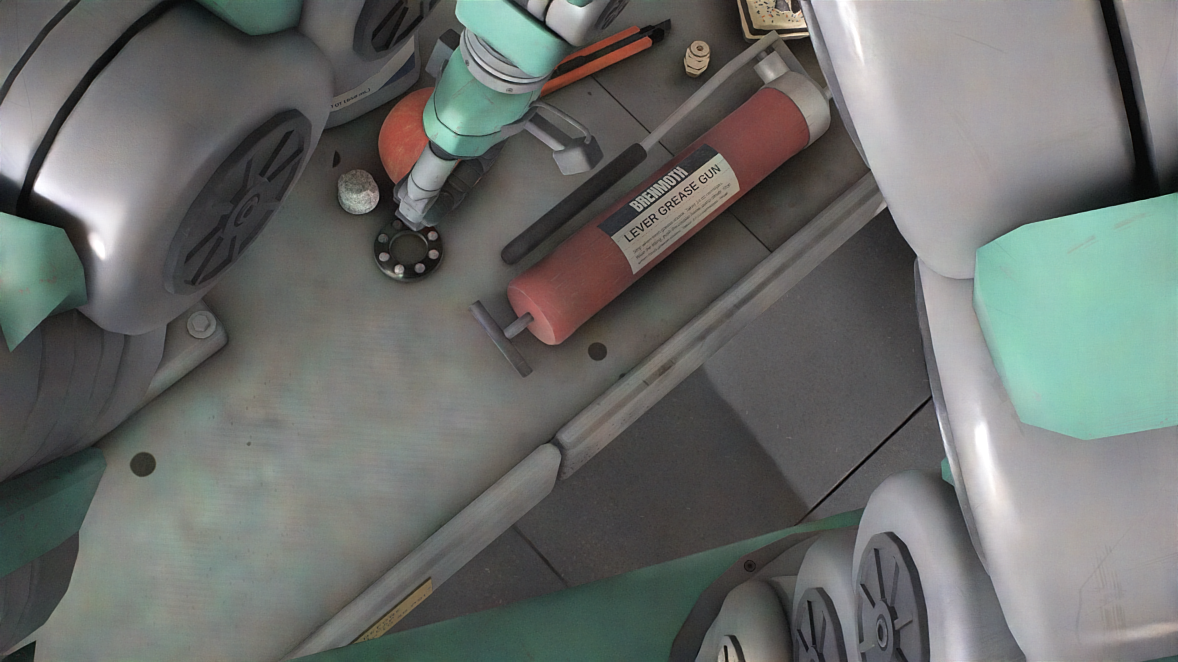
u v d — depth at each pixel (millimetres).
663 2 1082
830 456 1585
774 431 1591
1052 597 171
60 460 356
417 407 931
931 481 371
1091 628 174
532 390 943
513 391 942
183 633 857
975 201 143
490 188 1001
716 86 995
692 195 955
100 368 338
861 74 135
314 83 313
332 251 970
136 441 903
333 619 854
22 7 275
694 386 1603
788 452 1582
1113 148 135
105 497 886
